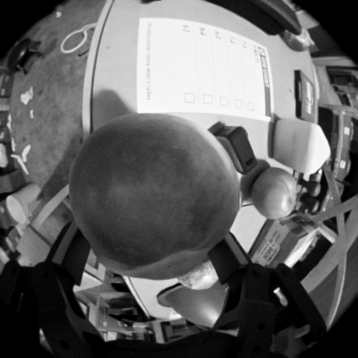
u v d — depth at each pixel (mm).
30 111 602
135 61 112
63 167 894
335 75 853
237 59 128
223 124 164
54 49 431
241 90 148
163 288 283
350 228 122
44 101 632
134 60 111
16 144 646
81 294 1493
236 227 244
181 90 136
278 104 168
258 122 173
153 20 86
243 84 145
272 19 65
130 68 115
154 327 420
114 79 116
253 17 81
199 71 130
